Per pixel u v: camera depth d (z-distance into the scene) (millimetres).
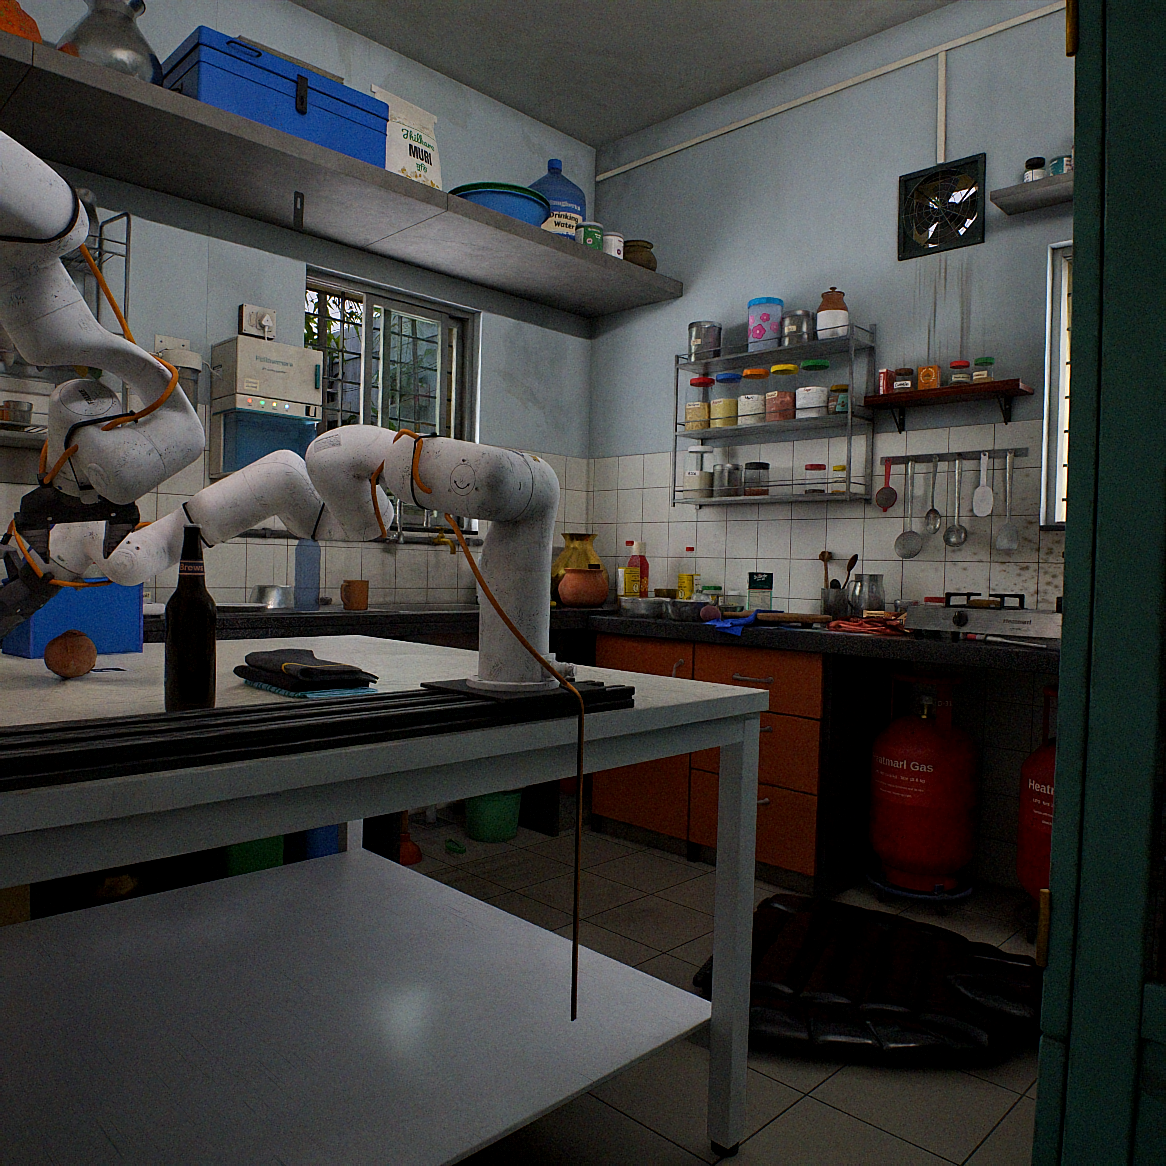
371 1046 1405
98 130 2382
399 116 3060
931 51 3024
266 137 2473
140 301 2773
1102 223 556
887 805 2675
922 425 3074
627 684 1545
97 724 896
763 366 3527
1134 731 542
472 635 3099
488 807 3215
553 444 4046
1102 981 553
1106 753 553
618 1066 1368
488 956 1750
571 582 3524
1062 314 2812
